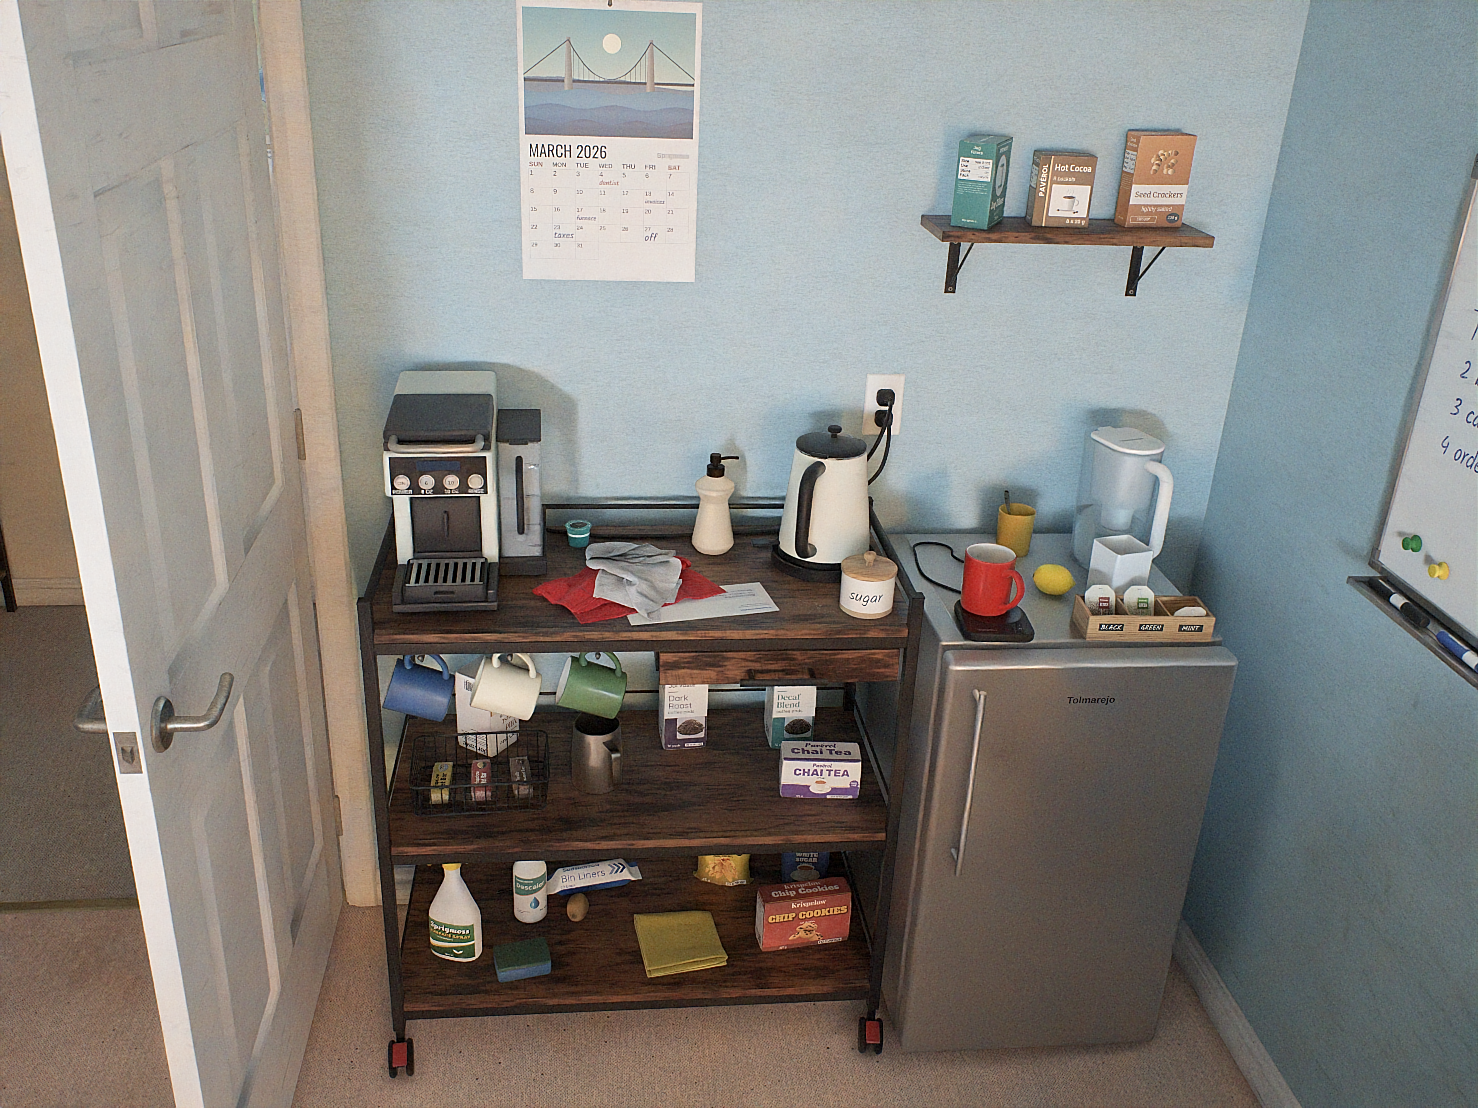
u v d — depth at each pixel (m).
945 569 2.322
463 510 2.093
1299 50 2.204
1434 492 1.841
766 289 2.278
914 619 2.058
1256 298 2.352
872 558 2.079
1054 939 2.268
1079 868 2.209
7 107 1.201
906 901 2.299
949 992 2.294
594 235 2.203
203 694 1.725
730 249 2.243
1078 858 2.200
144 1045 2.346
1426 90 1.875
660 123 2.142
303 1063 2.324
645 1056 2.371
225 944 1.834
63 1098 2.233
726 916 2.515
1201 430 2.476
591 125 2.132
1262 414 2.334
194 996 1.676
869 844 2.232
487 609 2.049
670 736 2.421
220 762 1.830
